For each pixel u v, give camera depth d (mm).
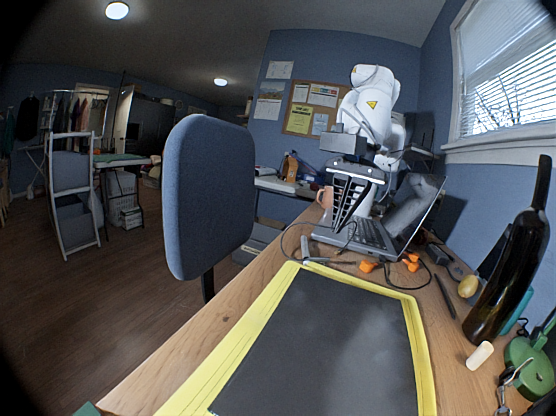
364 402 98
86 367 308
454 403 82
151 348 617
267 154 1919
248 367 120
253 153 639
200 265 451
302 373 124
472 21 326
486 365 113
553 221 146
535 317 130
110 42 1150
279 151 1877
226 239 561
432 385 113
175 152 329
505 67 256
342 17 1159
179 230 371
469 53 469
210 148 424
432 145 1021
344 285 262
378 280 337
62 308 462
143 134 3334
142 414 58
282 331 166
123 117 2539
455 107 690
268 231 1740
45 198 1318
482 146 470
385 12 908
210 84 3752
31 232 681
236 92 4354
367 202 759
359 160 335
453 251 616
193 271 425
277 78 1703
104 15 577
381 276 353
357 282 299
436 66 898
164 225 362
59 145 998
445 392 101
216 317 194
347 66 1487
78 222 899
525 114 226
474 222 512
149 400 74
